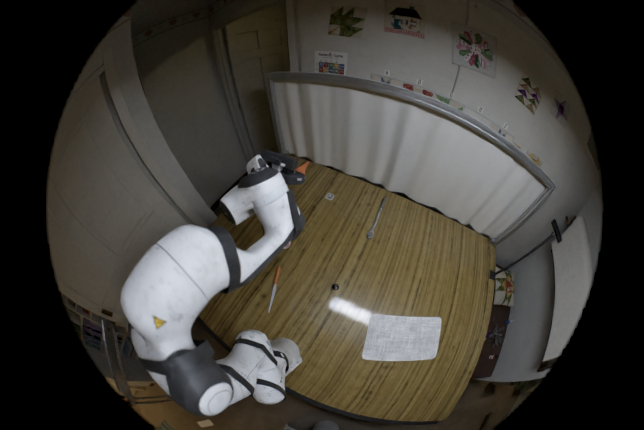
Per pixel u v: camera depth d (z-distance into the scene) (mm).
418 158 889
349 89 773
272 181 344
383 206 1077
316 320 696
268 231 375
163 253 137
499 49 228
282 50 1579
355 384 492
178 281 133
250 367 255
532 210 499
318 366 557
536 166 372
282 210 363
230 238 225
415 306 708
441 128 675
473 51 344
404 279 799
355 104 827
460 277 766
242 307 714
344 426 619
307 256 890
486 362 516
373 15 461
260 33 1172
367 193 1140
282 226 367
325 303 746
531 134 377
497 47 228
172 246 149
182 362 85
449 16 270
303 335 651
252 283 794
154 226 749
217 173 1877
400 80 695
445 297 712
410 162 935
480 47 300
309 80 777
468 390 578
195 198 1010
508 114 433
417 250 892
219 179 1943
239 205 353
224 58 1091
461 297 694
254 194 338
